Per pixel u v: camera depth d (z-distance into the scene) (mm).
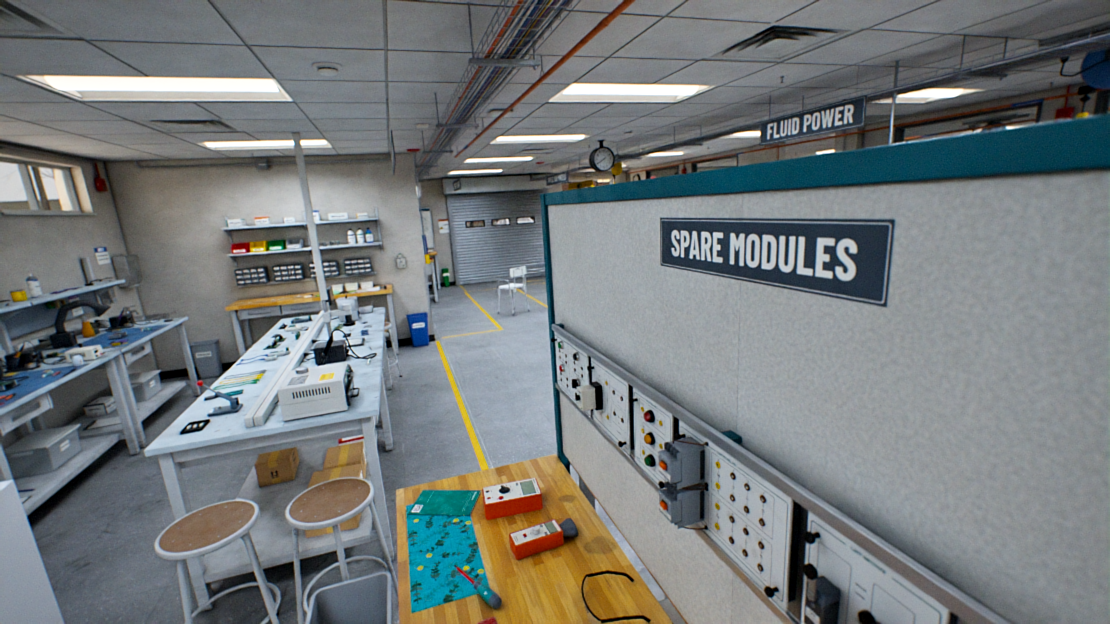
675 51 2738
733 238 789
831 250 615
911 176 502
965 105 5408
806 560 684
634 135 6195
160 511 3234
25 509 2998
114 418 4364
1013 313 441
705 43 2628
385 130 4675
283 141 5127
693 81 3480
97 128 3772
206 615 2343
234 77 2697
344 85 3002
